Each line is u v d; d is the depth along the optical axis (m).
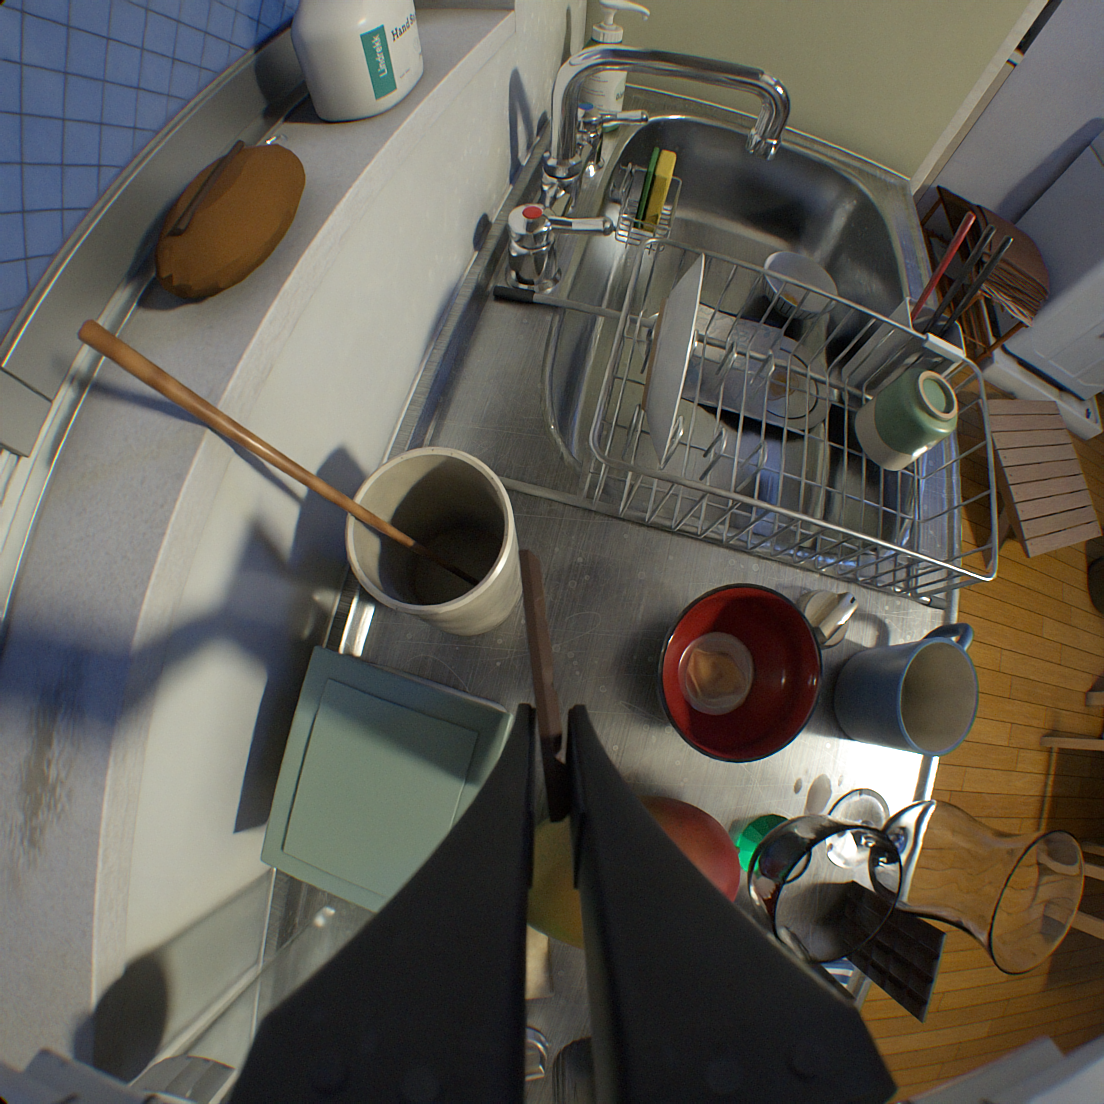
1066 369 1.290
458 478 0.276
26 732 0.134
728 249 0.684
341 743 0.235
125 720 0.143
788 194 0.604
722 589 0.308
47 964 0.109
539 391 0.411
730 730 0.328
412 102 0.218
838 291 0.637
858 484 0.522
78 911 0.118
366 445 0.329
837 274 0.636
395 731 0.237
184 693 0.186
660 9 0.409
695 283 0.260
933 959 0.205
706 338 0.416
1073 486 1.133
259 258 0.167
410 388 0.374
